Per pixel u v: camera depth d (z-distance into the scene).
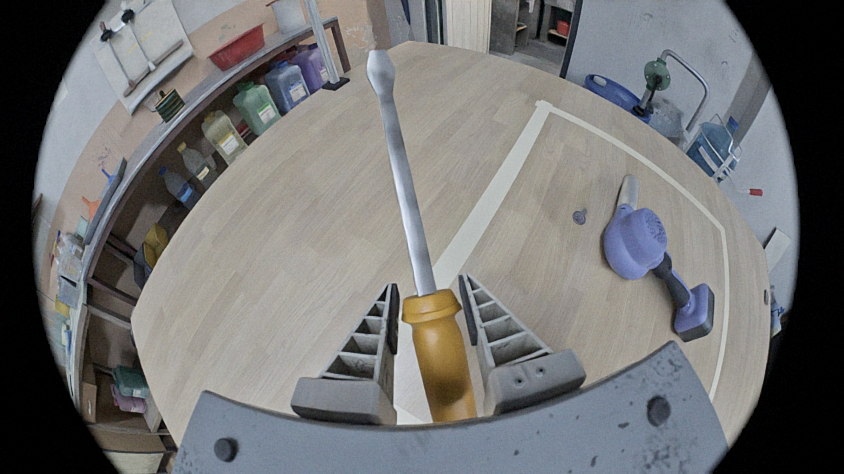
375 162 0.394
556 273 0.274
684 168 0.340
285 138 0.470
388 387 0.065
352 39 1.263
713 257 0.221
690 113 0.543
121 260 0.568
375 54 0.113
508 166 0.366
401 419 0.209
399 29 1.390
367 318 0.084
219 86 0.525
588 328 0.233
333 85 0.550
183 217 0.726
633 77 0.710
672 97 0.589
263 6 0.669
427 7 1.147
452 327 0.090
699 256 0.234
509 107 0.449
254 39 0.560
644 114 0.619
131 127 0.440
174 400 0.193
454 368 0.084
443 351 0.085
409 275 0.294
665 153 0.368
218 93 0.537
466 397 0.082
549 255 0.287
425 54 0.629
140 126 0.487
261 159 0.446
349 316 0.275
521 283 0.274
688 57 0.351
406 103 0.479
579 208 0.316
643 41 0.513
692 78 0.408
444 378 0.083
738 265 0.182
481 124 0.423
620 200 0.276
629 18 0.475
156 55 0.370
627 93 0.755
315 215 0.353
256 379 0.234
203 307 0.288
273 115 0.826
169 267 0.335
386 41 1.495
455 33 1.455
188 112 0.471
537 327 0.246
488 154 0.382
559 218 0.312
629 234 0.209
